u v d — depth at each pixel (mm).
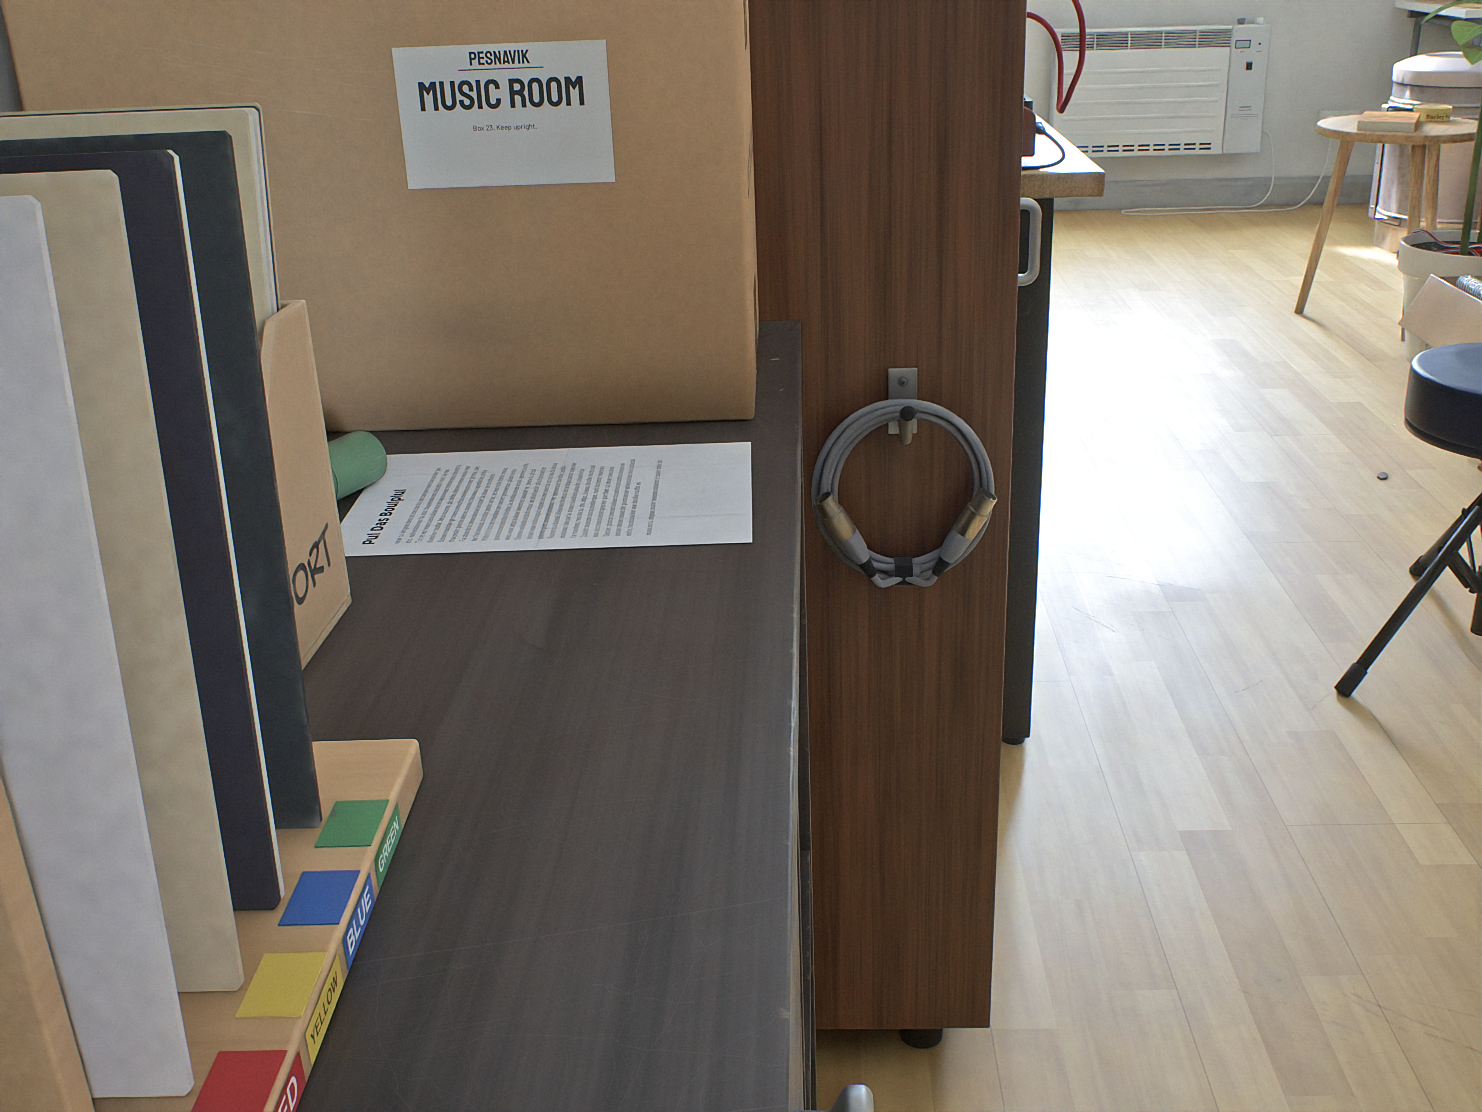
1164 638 2188
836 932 1323
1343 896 1602
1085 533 2568
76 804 283
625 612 545
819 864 1295
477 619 544
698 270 719
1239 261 4501
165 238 313
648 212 709
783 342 888
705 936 369
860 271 1088
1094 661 2129
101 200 281
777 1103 315
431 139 696
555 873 396
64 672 275
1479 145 3208
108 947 292
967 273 1086
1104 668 2108
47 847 286
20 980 268
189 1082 302
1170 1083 1355
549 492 663
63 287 286
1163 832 1727
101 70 686
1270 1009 1442
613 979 355
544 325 731
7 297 254
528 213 710
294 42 680
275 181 705
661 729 465
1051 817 1765
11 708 277
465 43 679
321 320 732
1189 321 3863
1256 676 2069
